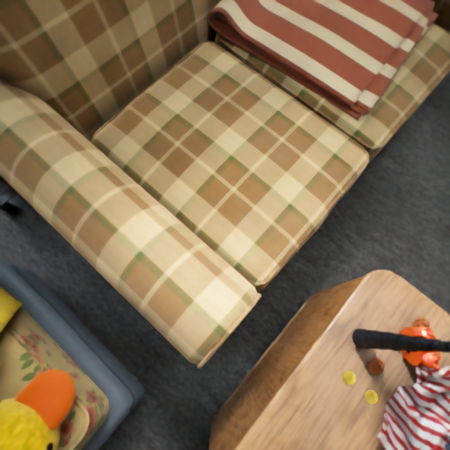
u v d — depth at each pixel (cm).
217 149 76.3
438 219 118.7
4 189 118.7
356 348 50.5
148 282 52.9
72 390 56.2
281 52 83.1
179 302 51.6
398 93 84.4
